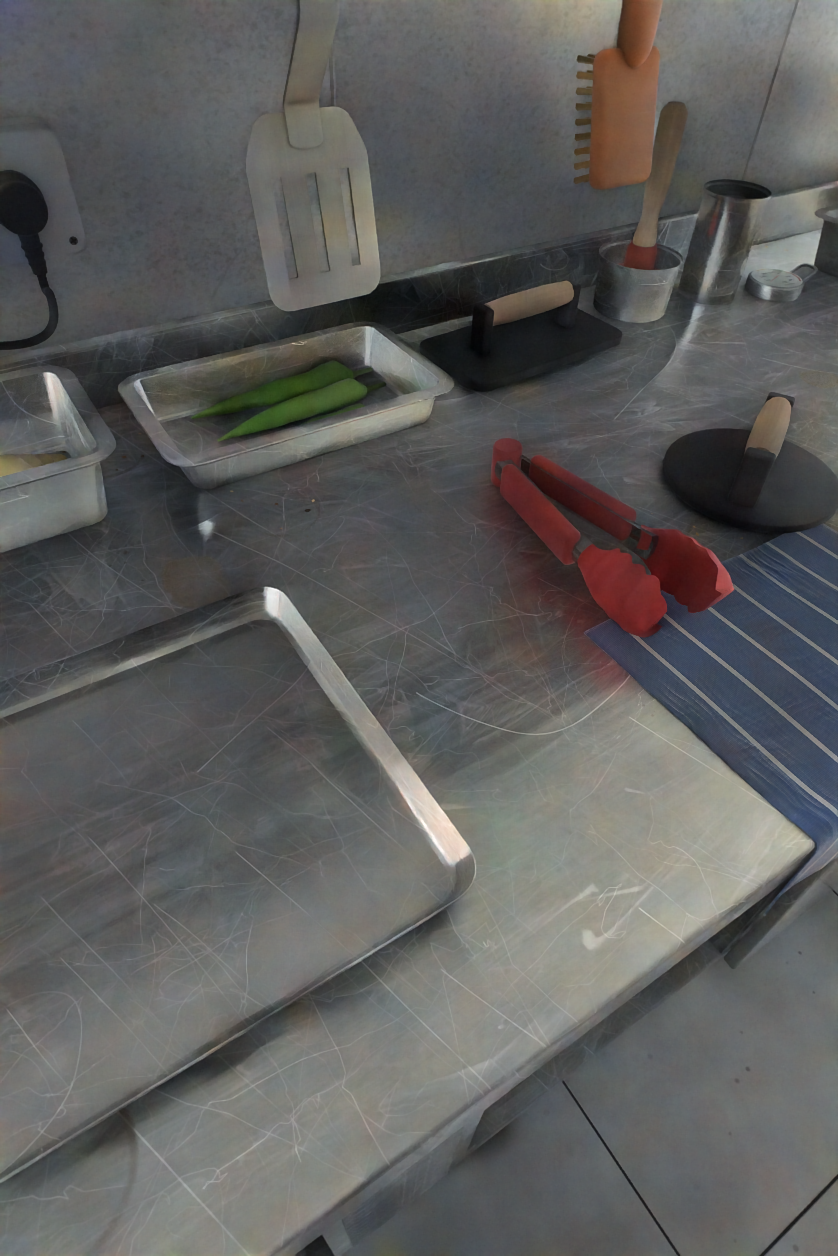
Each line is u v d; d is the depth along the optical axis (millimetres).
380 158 705
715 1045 1132
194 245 665
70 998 334
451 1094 314
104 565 537
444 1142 636
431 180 746
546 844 395
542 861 388
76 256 620
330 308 747
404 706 456
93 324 661
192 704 451
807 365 788
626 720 454
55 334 649
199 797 407
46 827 392
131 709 447
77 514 551
